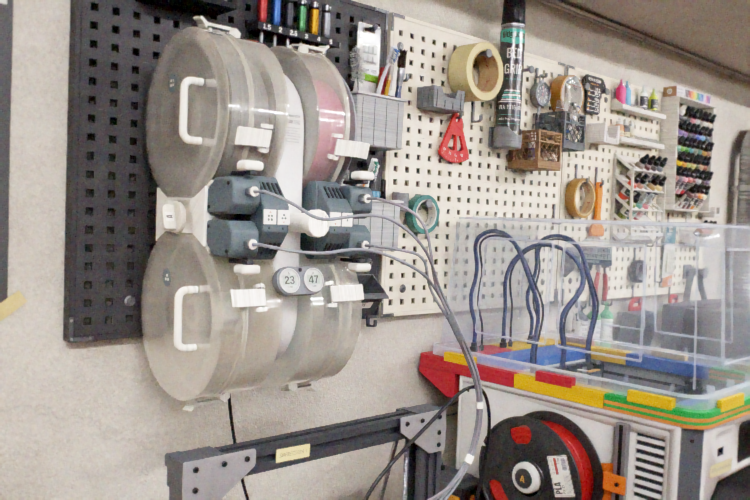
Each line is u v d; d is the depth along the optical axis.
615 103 1.858
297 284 0.942
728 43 2.051
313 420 1.311
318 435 0.935
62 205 0.999
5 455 0.967
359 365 1.377
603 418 1.165
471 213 1.532
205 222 0.910
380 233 1.272
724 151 2.387
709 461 1.085
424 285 1.482
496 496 1.236
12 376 0.968
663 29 1.940
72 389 1.022
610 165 1.883
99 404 1.049
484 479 1.253
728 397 1.106
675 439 1.076
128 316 1.071
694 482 1.073
